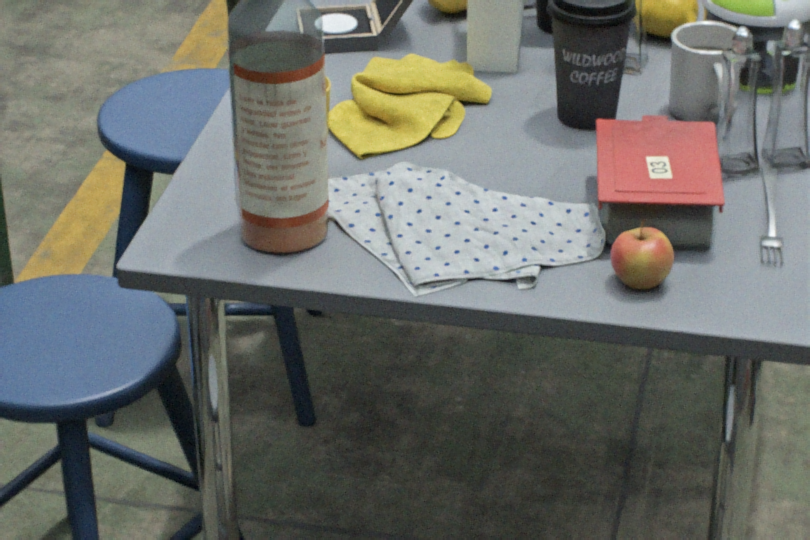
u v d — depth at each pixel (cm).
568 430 302.8
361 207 210.1
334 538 281.6
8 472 294.8
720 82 221.1
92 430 303.4
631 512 286.1
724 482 206.8
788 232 207.5
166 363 240.0
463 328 326.4
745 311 195.0
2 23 426.3
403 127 225.6
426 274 199.1
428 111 226.5
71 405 232.7
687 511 286.3
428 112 226.3
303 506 287.7
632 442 300.0
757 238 206.6
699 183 203.4
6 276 314.1
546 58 242.4
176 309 297.3
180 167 220.0
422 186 210.1
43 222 355.9
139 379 236.5
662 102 232.5
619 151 209.2
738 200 213.2
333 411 307.2
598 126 214.2
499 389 311.9
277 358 319.4
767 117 229.2
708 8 232.6
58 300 251.4
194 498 289.4
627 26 221.0
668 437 301.2
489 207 208.7
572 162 220.4
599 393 310.9
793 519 284.6
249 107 195.8
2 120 388.8
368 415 306.3
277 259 203.6
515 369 316.5
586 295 197.6
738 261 202.8
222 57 411.8
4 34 421.7
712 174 205.2
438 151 222.7
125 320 247.5
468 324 197.0
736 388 200.4
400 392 311.4
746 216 210.3
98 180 368.5
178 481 263.3
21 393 234.2
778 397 309.7
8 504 288.4
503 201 209.5
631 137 211.8
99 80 403.2
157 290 202.8
